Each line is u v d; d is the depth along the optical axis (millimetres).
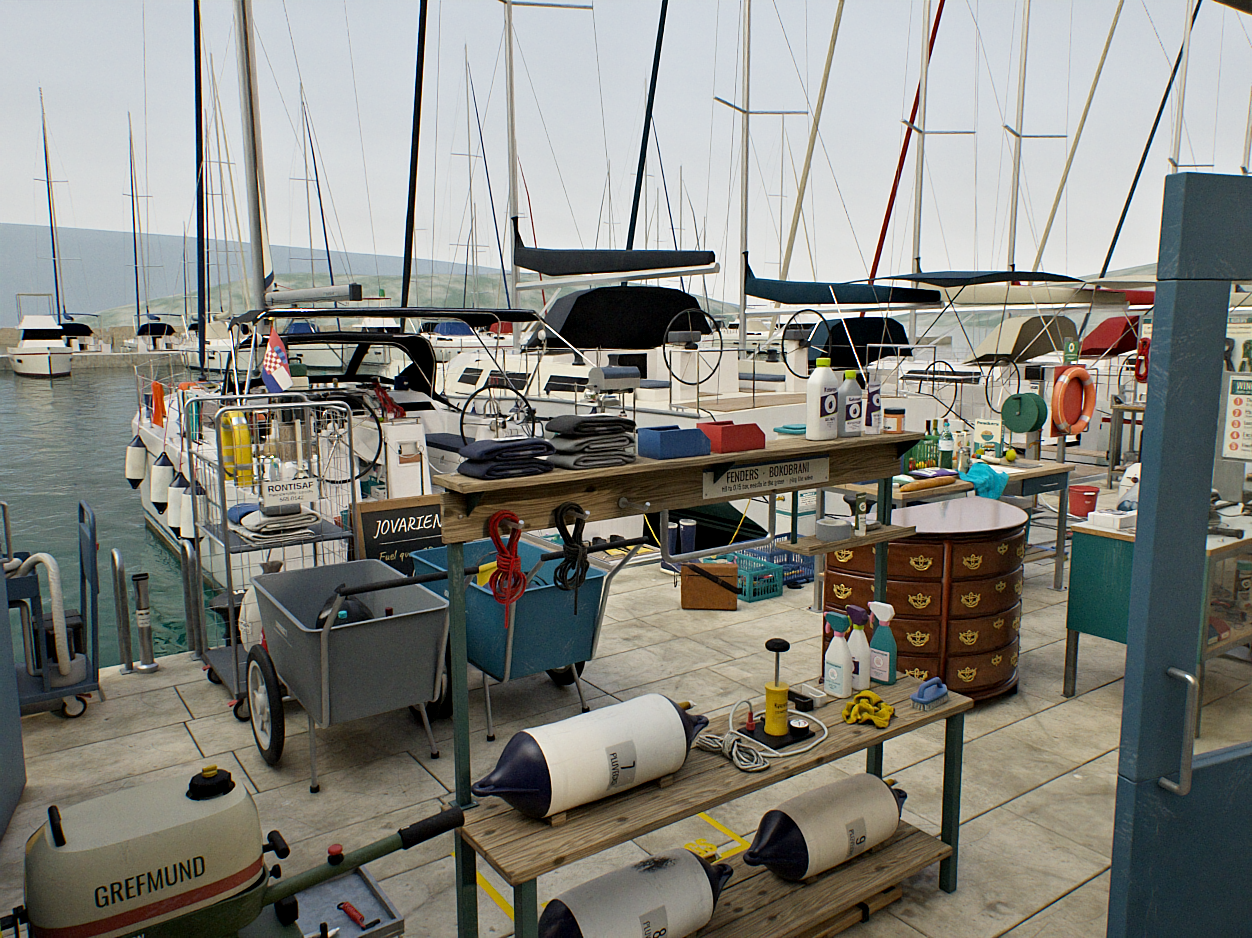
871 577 4337
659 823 2258
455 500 2177
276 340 6872
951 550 4237
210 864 1422
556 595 4073
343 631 3531
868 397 2923
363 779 3803
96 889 1340
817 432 2787
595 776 2231
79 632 4553
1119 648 5261
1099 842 3325
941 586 4256
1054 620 5752
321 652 3452
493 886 3077
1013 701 4540
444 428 11589
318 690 3556
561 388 12068
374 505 4777
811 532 7471
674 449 2449
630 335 14658
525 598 3980
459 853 2332
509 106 15643
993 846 3296
